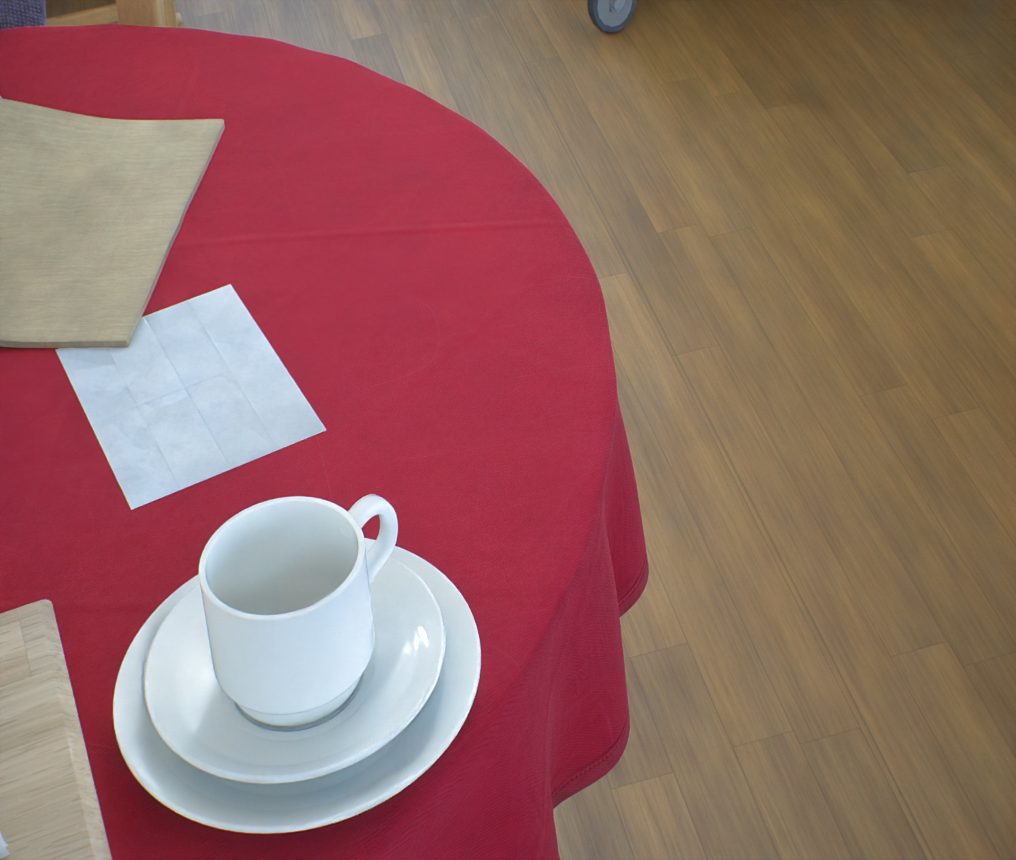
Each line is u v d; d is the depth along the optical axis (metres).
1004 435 2.399
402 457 1.062
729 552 2.267
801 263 2.764
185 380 1.142
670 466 2.409
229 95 1.449
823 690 2.069
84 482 1.070
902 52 3.280
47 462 1.088
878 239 2.798
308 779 0.864
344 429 1.088
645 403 2.522
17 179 1.350
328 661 0.858
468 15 3.556
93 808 0.855
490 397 1.100
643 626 2.177
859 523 2.288
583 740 1.020
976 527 2.262
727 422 2.472
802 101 3.166
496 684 0.910
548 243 1.231
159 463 1.077
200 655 0.917
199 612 0.935
